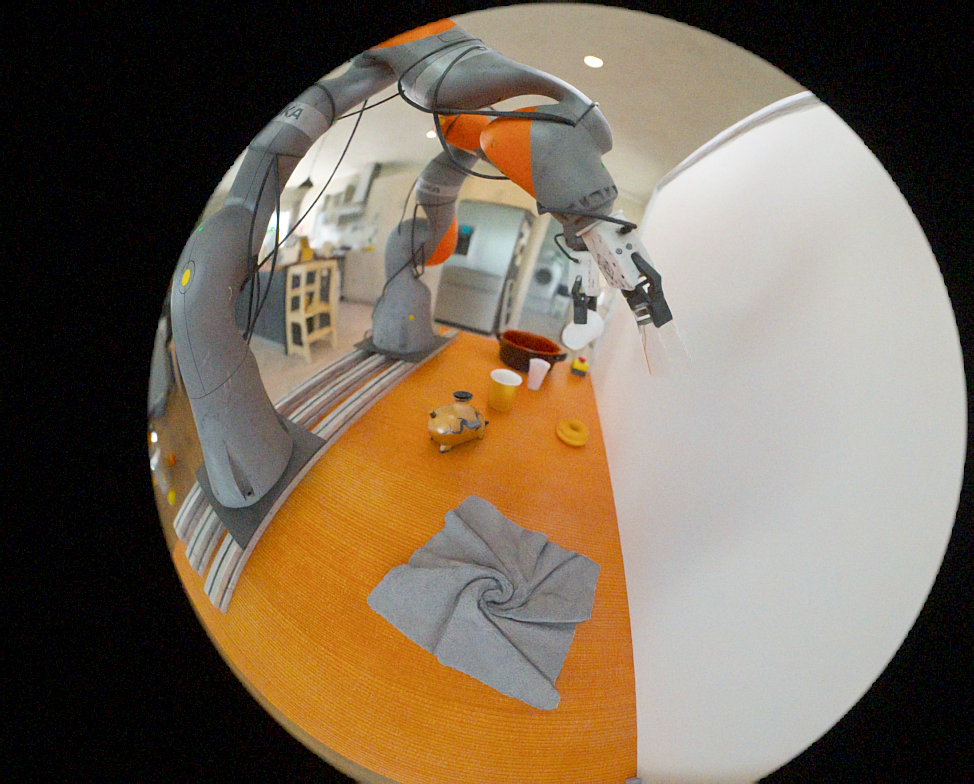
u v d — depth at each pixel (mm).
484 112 137
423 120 1141
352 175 2222
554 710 185
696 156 415
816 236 134
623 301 974
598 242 280
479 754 98
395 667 170
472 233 2587
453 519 392
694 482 326
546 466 600
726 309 329
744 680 103
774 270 221
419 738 91
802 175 111
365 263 2839
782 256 202
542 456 626
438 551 343
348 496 345
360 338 2258
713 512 269
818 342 158
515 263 3135
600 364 1085
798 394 183
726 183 312
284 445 274
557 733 151
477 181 2324
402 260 593
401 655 189
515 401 798
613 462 649
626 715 183
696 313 420
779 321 217
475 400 731
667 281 580
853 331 110
